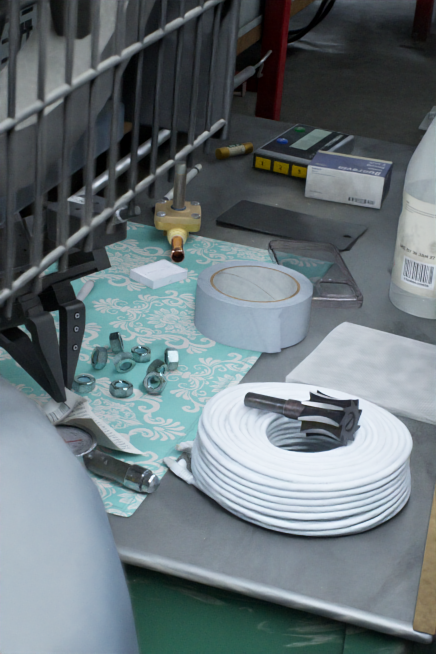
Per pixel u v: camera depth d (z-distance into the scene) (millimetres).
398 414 1393
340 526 1192
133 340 1482
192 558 1168
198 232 1740
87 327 1500
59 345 1242
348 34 5986
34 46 678
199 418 1357
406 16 6299
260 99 4222
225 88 792
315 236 1743
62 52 674
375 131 4960
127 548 1174
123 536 1188
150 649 1237
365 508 1198
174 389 1401
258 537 1200
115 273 1618
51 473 662
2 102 641
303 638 1183
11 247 589
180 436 1326
